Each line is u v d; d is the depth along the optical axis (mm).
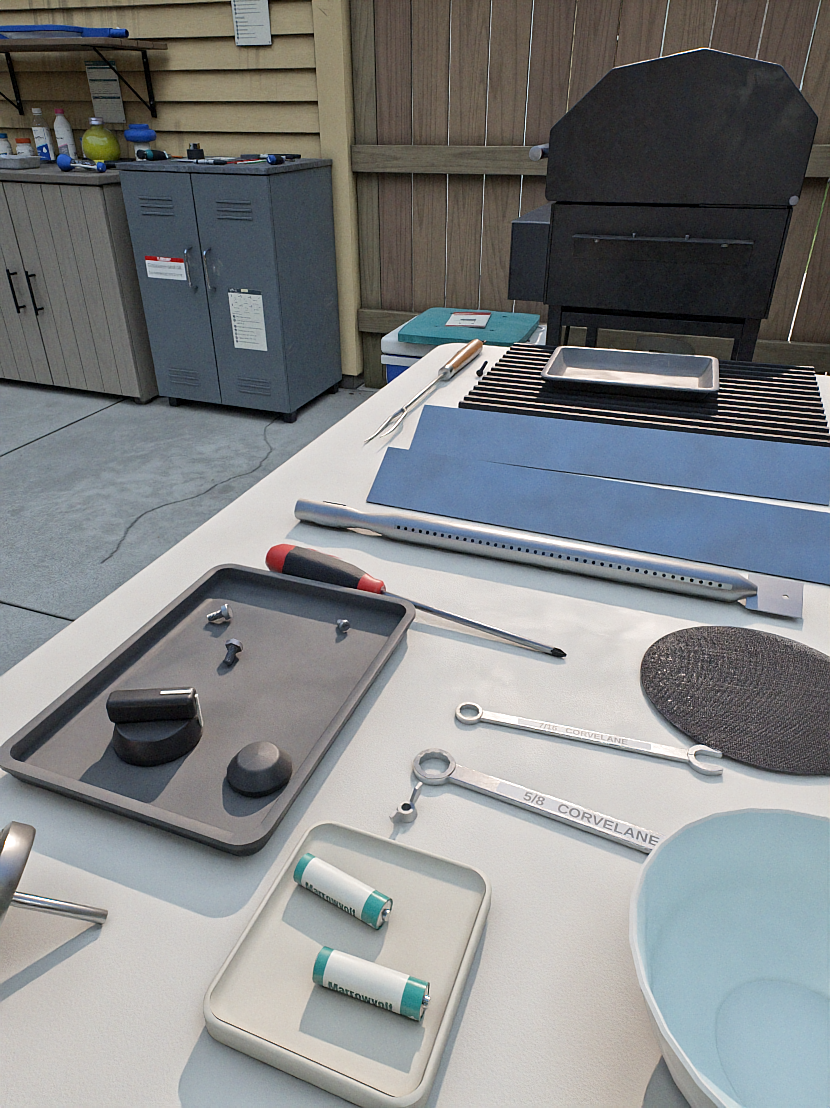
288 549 627
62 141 3217
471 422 878
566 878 394
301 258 2870
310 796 441
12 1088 315
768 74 1366
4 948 366
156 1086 314
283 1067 312
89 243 2929
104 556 2150
